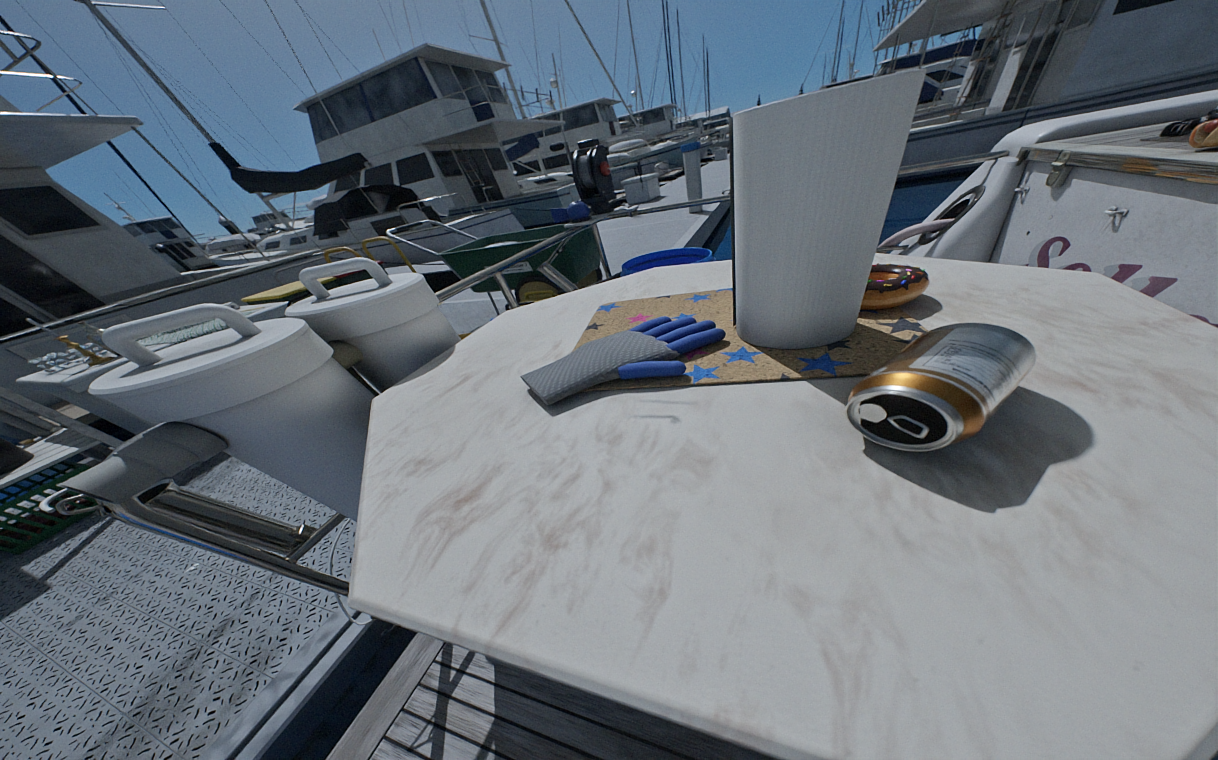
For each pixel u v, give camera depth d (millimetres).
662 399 327
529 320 579
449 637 186
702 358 369
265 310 2069
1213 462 189
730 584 180
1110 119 874
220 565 1178
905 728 128
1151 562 157
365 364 530
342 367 466
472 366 465
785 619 163
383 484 296
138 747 776
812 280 296
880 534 188
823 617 161
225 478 1614
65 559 1342
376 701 769
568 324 532
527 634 178
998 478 203
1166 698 123
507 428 332
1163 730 118
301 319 435
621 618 176
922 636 149
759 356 353
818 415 272
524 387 392
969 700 131
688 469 250
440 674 791
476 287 2608
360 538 251
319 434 421
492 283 2537
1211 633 135
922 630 151
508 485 268
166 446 346
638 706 150
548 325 543
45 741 820
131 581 1189
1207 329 275
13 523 1561
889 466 222
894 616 157
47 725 849
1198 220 547
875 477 218
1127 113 864
